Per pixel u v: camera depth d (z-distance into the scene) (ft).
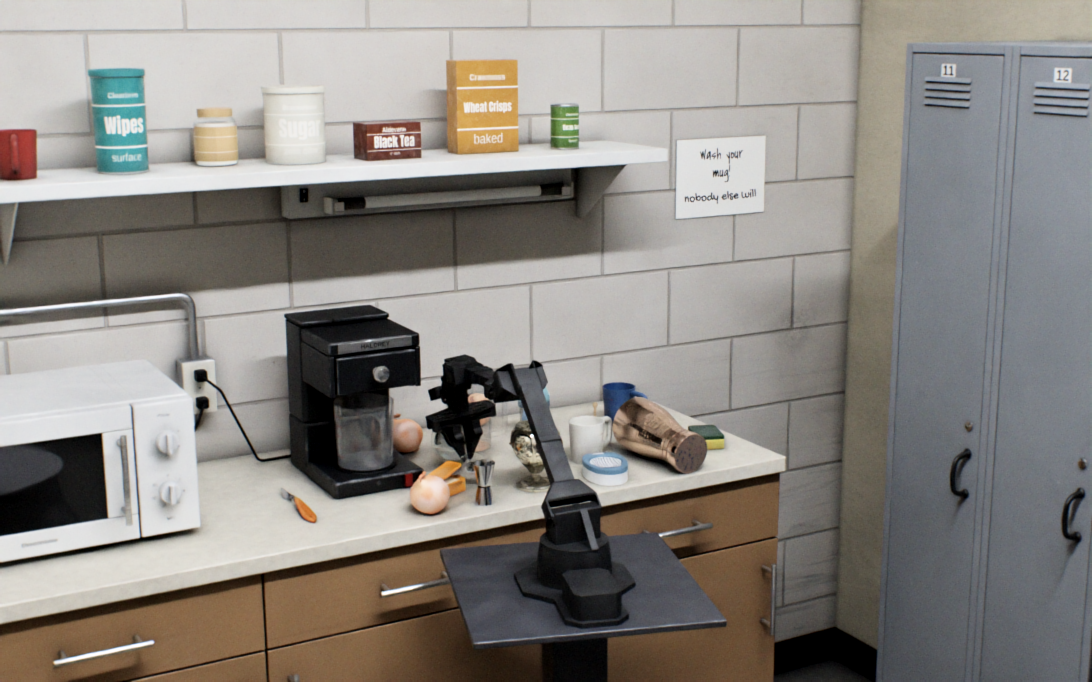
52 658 8.121
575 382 11.860
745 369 12.716
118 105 9.044
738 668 10.693
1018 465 9.578
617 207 11.741
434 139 10.827
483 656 9.555
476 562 8.717
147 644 8.233
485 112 10.416
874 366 12.947
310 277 10.547
